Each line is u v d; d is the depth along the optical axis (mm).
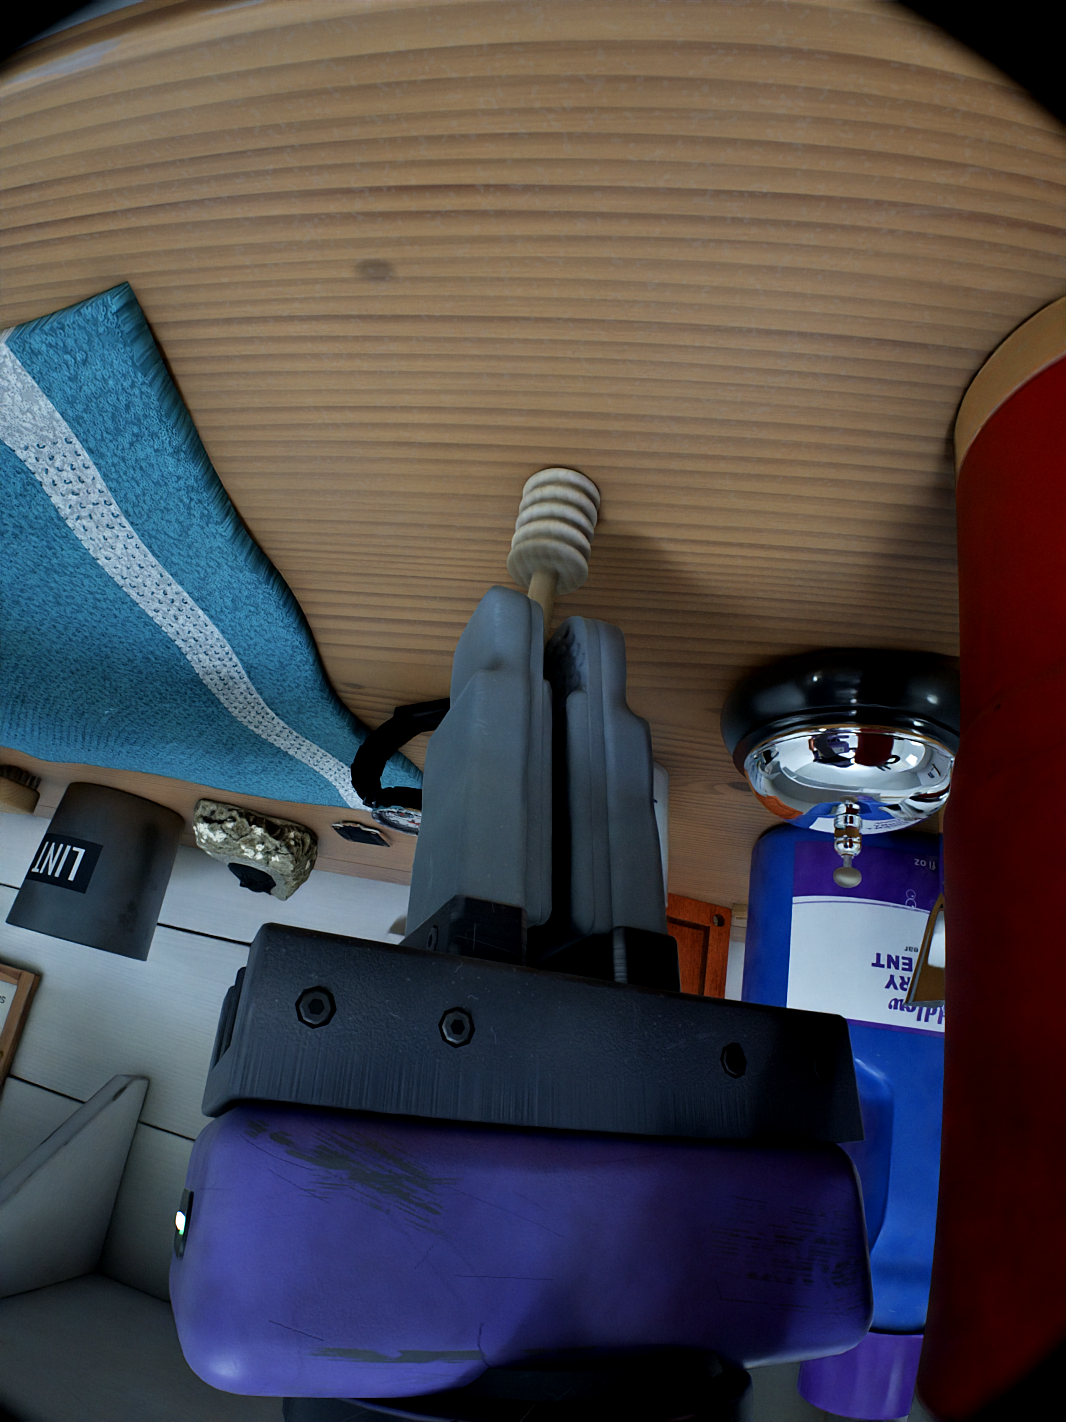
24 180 128
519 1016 93
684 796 367
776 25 87
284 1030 81
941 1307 80
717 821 391
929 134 96
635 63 97
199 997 739
